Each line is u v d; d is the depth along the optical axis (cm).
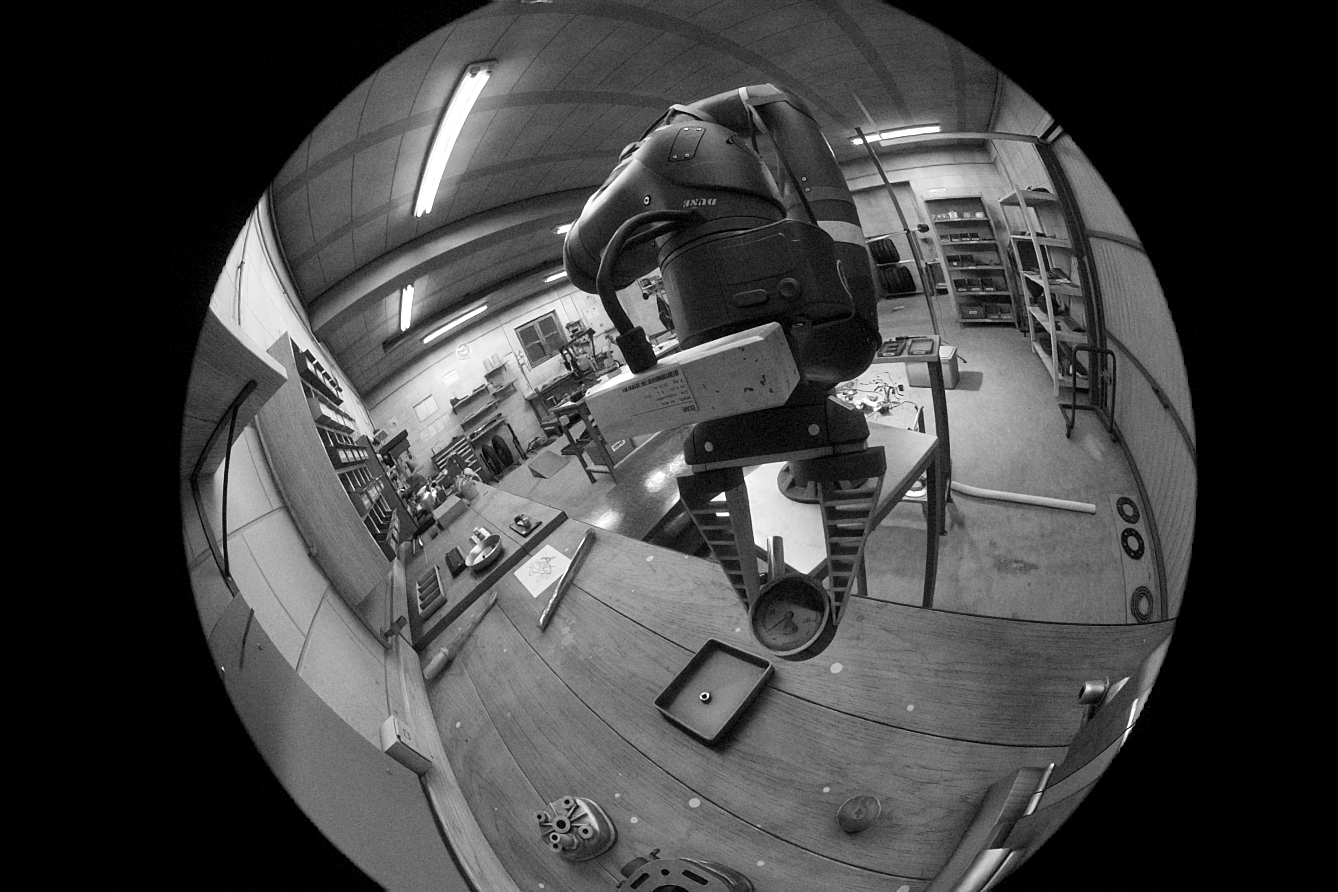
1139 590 35.6
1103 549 69.2
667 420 14.9
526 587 79.6
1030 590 90.1
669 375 13.6
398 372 452.9
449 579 95.9
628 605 62.3
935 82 68.0
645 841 23.7
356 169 47.2
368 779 13.9
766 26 51.6
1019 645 24.3
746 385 12.4
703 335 18.7
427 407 503.6
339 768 10.6
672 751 35.0
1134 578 42.3
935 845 11.3
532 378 644.3
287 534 32.9
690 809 26.9
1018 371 217.1
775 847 19.7
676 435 258.9
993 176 191.4
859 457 17.3
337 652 31.4
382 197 84.2
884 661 34.5
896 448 70.8
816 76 106.3
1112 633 13.0
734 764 31.0
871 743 26.4
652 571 68.2
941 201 283.2
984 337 305.8
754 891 14.9
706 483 23.0
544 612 65.6
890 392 286.1
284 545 30.0
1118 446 89.9
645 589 64.5
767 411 19.5
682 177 15.4
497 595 81.3
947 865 7.5
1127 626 10.9
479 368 566.9
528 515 110.2
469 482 163.3
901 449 69.7
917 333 395.6
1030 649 22.7
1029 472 135.5
